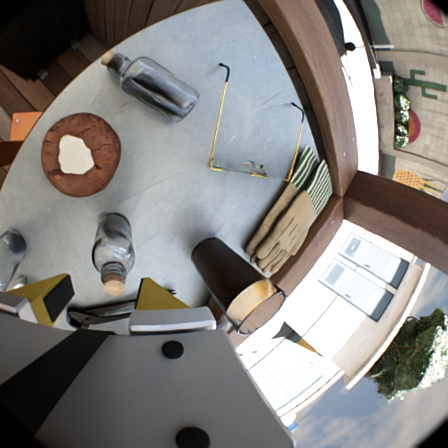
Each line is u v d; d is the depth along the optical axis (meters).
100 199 0.151
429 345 2.039
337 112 0.283
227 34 0.136
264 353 5.319
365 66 1.985
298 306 4.134
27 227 0.104
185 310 0.060
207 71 0.153
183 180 0.197
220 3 0.106
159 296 0.074
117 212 0.167
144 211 0.185
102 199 0.152
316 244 0.451
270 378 4.731
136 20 0.268
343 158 0.364
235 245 0.291
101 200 0.152
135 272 0.206
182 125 0.169
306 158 0.284
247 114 0.205
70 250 0.145
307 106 0.304
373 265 3.475
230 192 0.242
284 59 0.233
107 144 0.125
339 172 0.377
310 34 0.167
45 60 0.295
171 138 0.169
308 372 4.218
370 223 0.422
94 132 0.113
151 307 0.063
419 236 0.267
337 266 4.099
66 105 0.092
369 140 3.053
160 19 0.250
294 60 0.209
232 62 0.160
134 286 0.212
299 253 0.429
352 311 3.222
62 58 0.385
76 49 0.407
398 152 3.613
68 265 0.148
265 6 0.130
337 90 0.258
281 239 0.302
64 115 0.096
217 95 0.173
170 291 0.246
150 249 0.207
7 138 0.370
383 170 4.743
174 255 0.231
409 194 0.311
